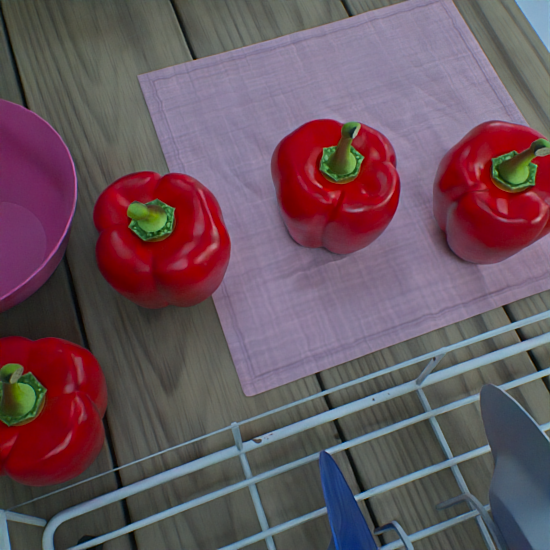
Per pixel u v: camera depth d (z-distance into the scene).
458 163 0.417
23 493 0.416
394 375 0.446
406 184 0.507
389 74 0.550
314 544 0.403
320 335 0.456
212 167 0.512
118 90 0.544
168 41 0.565
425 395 0.441
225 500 0.413
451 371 0.425
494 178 0.414
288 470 0.421
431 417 0.417
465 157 0.418
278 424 0.432
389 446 0.427
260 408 0.437
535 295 0.470
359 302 0.467
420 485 0.418
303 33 0.568
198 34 0.569
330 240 0.439
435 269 0.478
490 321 0.463
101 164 0.514
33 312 0.465
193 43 0.565
